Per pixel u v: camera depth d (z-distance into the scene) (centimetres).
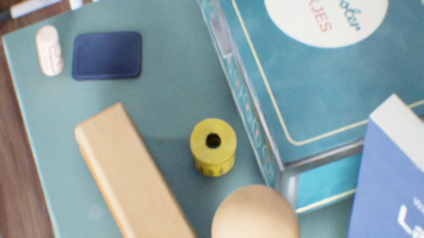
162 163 78.1
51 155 78.7
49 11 200.8
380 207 55.3
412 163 50.1
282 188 71.7
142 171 73.4
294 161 68.4
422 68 73.3
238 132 79.9
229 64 79.8
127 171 73.4
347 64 73.6
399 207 53.4
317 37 75.2
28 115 81.2
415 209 51.9
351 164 71.9
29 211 171.5
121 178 73.0
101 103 81.9
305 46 74.7
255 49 74.6
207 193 76.4
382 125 51.4
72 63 84.4
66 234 74.2
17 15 199.0
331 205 75.6
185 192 76.5
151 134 79.9
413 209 52.1
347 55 74.1
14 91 188.0
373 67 73.4
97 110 81.4
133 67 84.1
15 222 170.1
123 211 71.3
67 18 87.9
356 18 76.4
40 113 81.3
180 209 71.5
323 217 74.9
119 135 75.4
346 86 72.3
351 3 77.4
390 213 54.6
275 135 69.6
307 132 69.8
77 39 86.1
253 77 72.9
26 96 82.4
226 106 81.5
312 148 68.9
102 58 84.7
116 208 71.7
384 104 52.2
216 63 84.4
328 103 71.3
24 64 84.6
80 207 75.7
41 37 81.3
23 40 86.3
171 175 77.4
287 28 75.8
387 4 77.4
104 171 73.4
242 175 77.4
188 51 85.2
